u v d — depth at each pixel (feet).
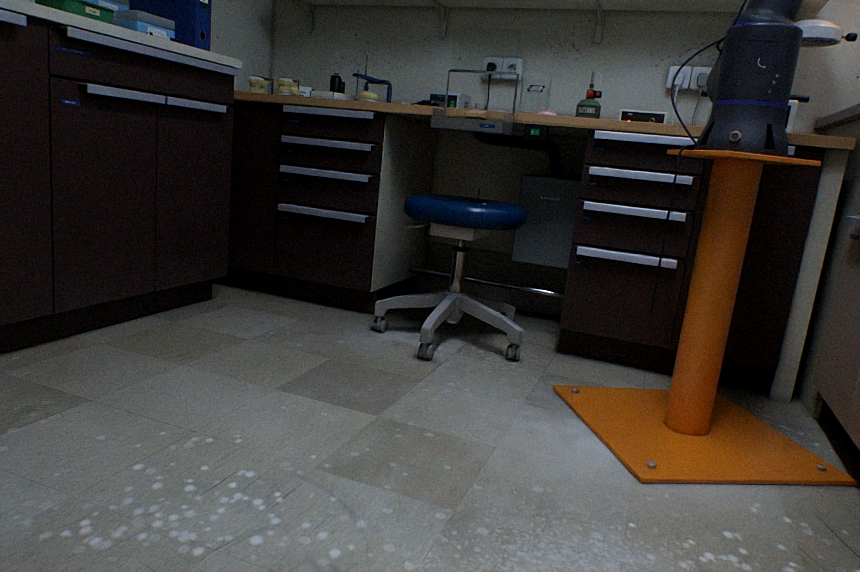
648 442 4.971
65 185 5.577
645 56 8.068
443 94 8.278
